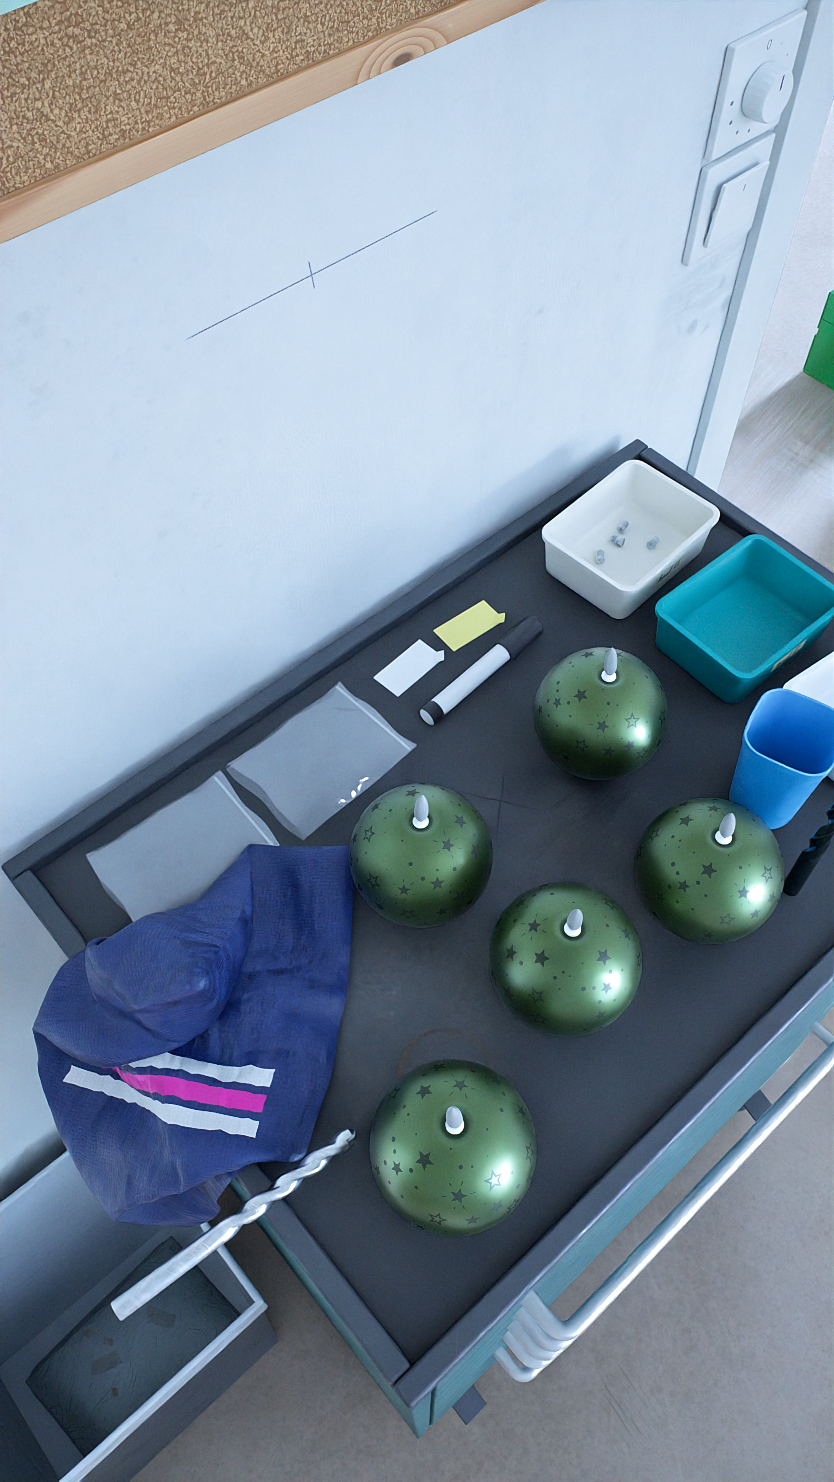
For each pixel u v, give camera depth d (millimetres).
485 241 764
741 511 1007
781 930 796
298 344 708
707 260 974
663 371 1048
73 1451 1374
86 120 512
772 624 945
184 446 698
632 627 949
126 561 728
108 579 728
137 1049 719
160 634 799
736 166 897
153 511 716
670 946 790
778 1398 1405
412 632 948
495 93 684
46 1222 1253
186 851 835
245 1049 720
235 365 683
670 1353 1433
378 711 903
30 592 689
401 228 702
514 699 909
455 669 926
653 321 979
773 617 950
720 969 780
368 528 888
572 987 684
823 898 809
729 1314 1457
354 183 655
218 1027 730
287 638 910
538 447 984
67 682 765
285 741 888
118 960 699
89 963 716
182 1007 690
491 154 715
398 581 969
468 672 904
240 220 617
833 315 2342
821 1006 1030
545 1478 1361
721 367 1102
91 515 682
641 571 979
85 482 662
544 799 857
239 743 887
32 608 699
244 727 893
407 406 822
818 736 802
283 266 659
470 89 669
